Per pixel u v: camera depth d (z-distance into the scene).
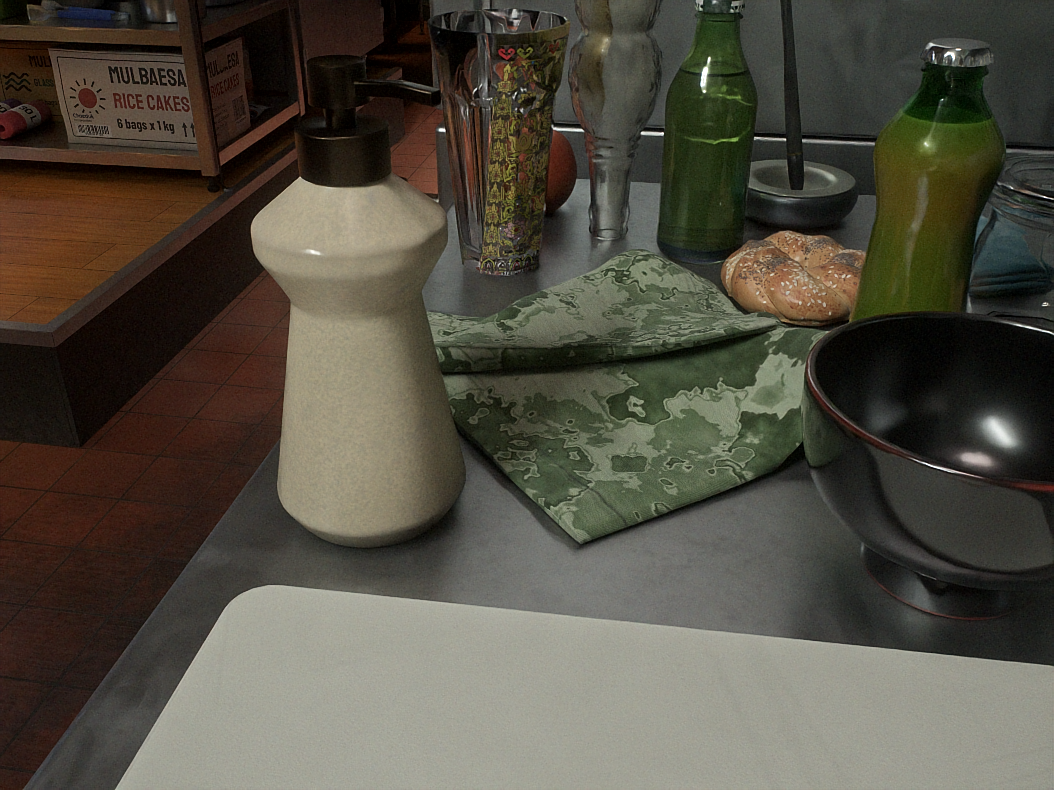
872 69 0.778
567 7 0.796
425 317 0.371
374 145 0.331
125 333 2.202
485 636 0.326
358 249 0.326
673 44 0.795
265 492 0.421
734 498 0.418
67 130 2.719
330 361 0.354
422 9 5.875
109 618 1.636
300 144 0.332
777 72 0.791
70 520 1.862
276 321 2.593
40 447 2.077
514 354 0.468
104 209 2.556
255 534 0.397
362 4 3.627
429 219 0.345
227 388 2.291
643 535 0.396
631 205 0.730
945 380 0.400
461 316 0.559
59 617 1.638
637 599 0.364
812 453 0.347
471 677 0.311
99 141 2.714
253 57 3.184
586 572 0.377
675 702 0.302
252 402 2.236
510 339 0.492
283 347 2.467
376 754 0.285
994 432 0.395
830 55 0.779
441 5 0.814
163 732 0.292
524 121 0.565
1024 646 0.344
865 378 0.394
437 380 0.379
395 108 3.949
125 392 2.222
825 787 0.276
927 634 0.349
